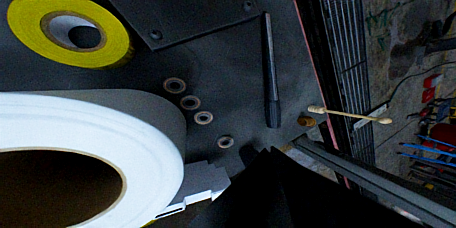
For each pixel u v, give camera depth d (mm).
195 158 204
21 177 82
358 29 1510
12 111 51
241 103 204
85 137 61
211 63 171
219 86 184
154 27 131
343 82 1635
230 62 180
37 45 104
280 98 228
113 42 119
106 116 62
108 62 122
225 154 222
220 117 199
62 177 98
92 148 63
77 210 80
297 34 203
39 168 91
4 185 74
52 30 106
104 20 113
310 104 259
